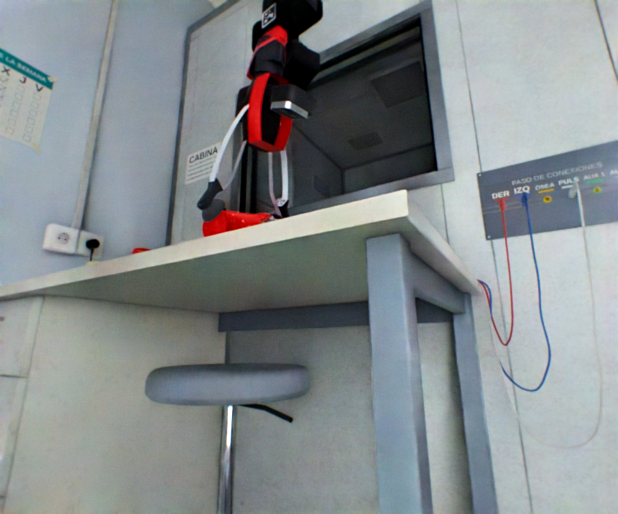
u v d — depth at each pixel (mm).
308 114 506
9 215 1114
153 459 912
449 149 952
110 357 855
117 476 830
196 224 1459
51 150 1246
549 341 752
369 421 914
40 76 1247
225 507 659
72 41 1365
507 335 795
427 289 479
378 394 340
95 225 1341
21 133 1172
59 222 1235
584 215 766
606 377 692
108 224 1384
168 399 585
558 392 726
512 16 949
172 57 1793
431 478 812
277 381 613
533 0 928
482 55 969
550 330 755
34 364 723
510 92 908
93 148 1359
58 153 1264
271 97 493
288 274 577
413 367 338
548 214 802
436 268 542
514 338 787
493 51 955
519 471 731
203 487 1030
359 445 914
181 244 484
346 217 354
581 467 683
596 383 698
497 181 875
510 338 727
